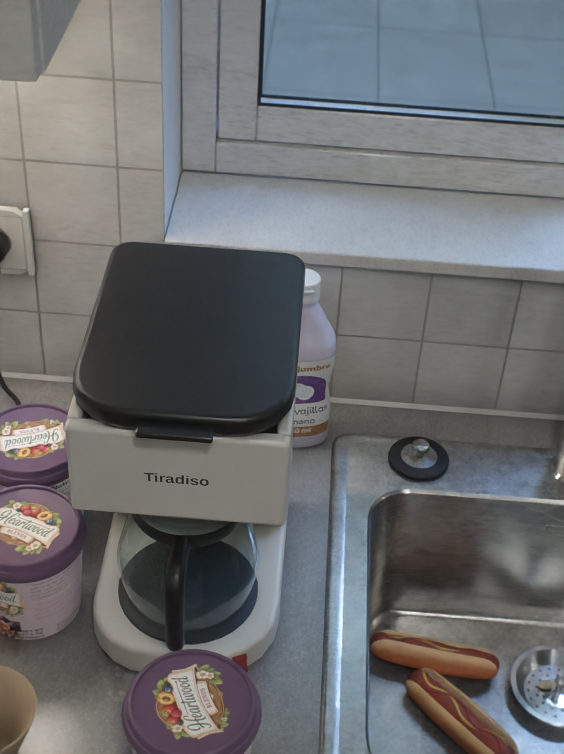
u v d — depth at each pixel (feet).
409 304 4.466
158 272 3.512
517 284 4.380
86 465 3.174
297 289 3.480
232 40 4.386
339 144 4.625
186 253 3.595
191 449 3.112
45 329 4.648
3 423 4.042
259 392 3.118
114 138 4.106
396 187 4.815
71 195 4.260
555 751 4.302
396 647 4.483
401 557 4.593
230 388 3.125
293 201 4.578
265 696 3.681
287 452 3.101
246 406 3.073
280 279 3.514
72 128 4.092
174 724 3.162
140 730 3.131
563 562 4.563
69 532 3.672
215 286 3.472
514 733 4.353
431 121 4.540
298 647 3.832
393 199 4.626
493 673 4.450
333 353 4.315
